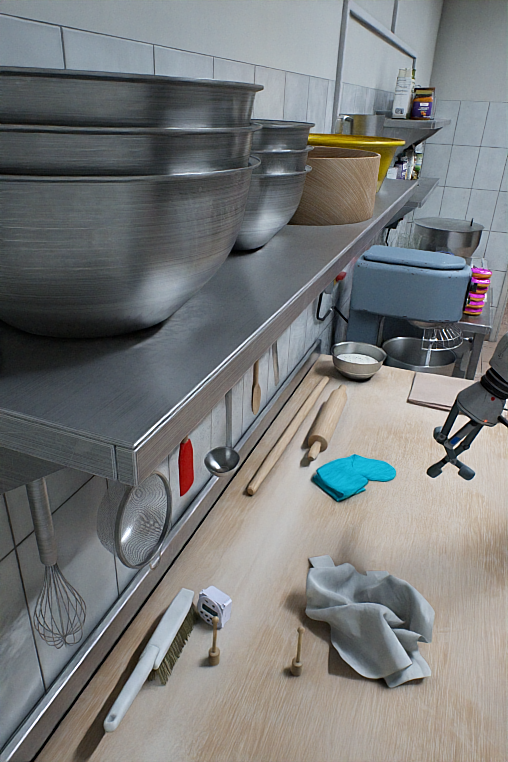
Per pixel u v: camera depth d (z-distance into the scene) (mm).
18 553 723
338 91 1693
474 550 1230
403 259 2144
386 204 1086
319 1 1399
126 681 923
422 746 847
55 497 774
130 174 326
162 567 1121
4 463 514
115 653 969
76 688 890
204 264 404
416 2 2778
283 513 1317
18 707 792
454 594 1116
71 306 372
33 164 308
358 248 827
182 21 834
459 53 3892
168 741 840
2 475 523
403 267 2138
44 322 396
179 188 345
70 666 880
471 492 1417
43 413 328
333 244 756
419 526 1294
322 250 722
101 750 825
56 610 834
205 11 890
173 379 374
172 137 328
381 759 828
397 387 1934
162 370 386
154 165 331
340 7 1578
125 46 720
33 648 798
